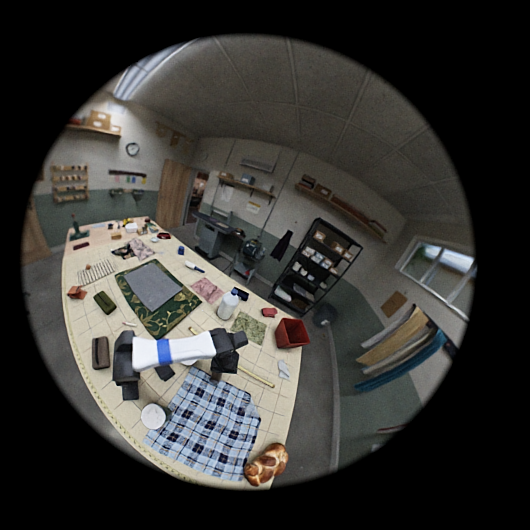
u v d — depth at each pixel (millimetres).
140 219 1313
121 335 127
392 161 506
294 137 1214
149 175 1812
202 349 209
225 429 199
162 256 926
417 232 776
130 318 416
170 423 153
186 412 215
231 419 243
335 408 662
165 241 1130
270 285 2766
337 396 797
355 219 1416
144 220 1297
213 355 216
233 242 2813
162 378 262
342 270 1957
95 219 1195
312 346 1622
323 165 1482
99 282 423
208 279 958
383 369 503
